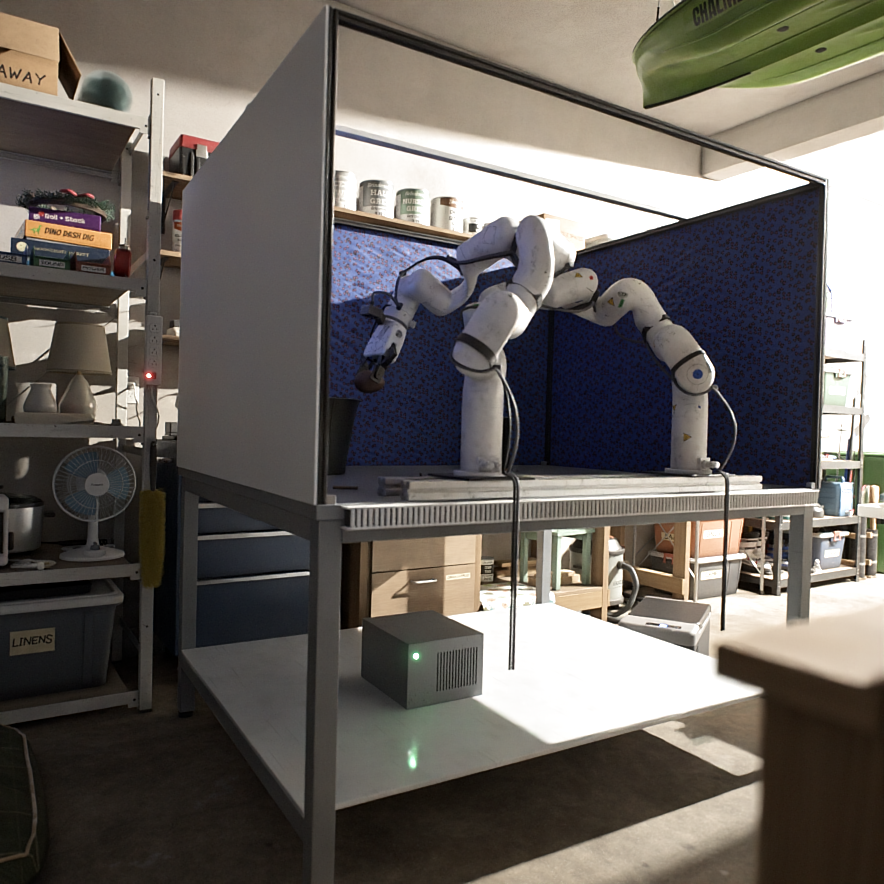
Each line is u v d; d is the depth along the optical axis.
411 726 1.872
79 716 2.452
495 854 1.717
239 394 1.822
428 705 2.015
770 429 2.354
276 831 1.789
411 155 3.794
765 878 0.359
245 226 1.799
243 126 1.829
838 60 2.302
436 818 1.870
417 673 1.994
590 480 1.744
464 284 1.853
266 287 1.643
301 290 1.446
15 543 2.534
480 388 1.636
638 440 2.846
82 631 2.468
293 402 1.476
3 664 2.350
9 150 2.741
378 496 1.578
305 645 2.541
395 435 2.916
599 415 3.036
